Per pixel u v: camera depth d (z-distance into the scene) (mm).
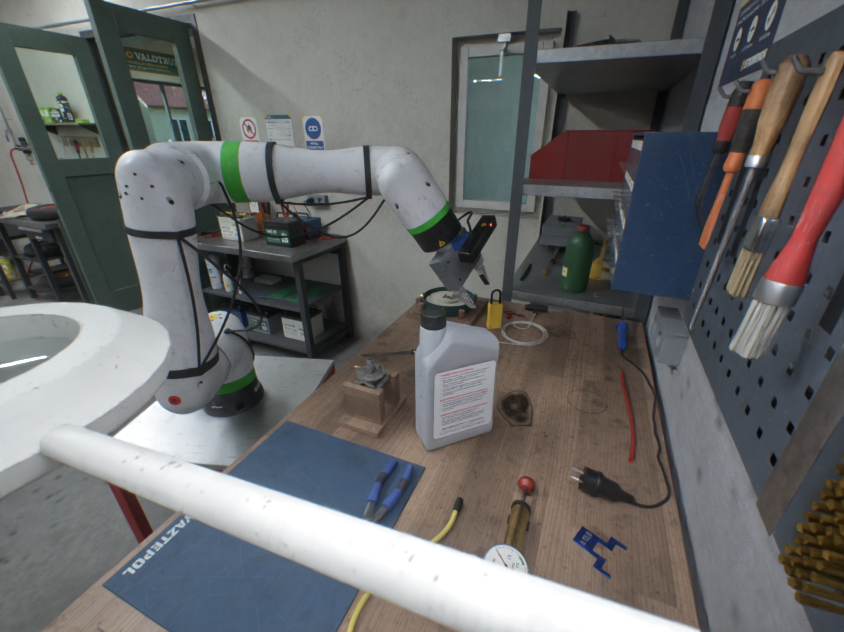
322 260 2739
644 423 744
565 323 1141
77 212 2878
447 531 535
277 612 446
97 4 1959
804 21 490
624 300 1225
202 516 107
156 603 454
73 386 168
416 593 78
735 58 751
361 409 724
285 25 2162
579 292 1287
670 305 912
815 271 336
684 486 609
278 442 692
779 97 385
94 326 211
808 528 199
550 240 1715
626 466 648
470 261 737
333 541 89
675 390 749
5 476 142
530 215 2114
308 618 440
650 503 582
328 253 2692
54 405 160
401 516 562
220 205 2807
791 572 203
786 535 310
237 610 448
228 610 448
